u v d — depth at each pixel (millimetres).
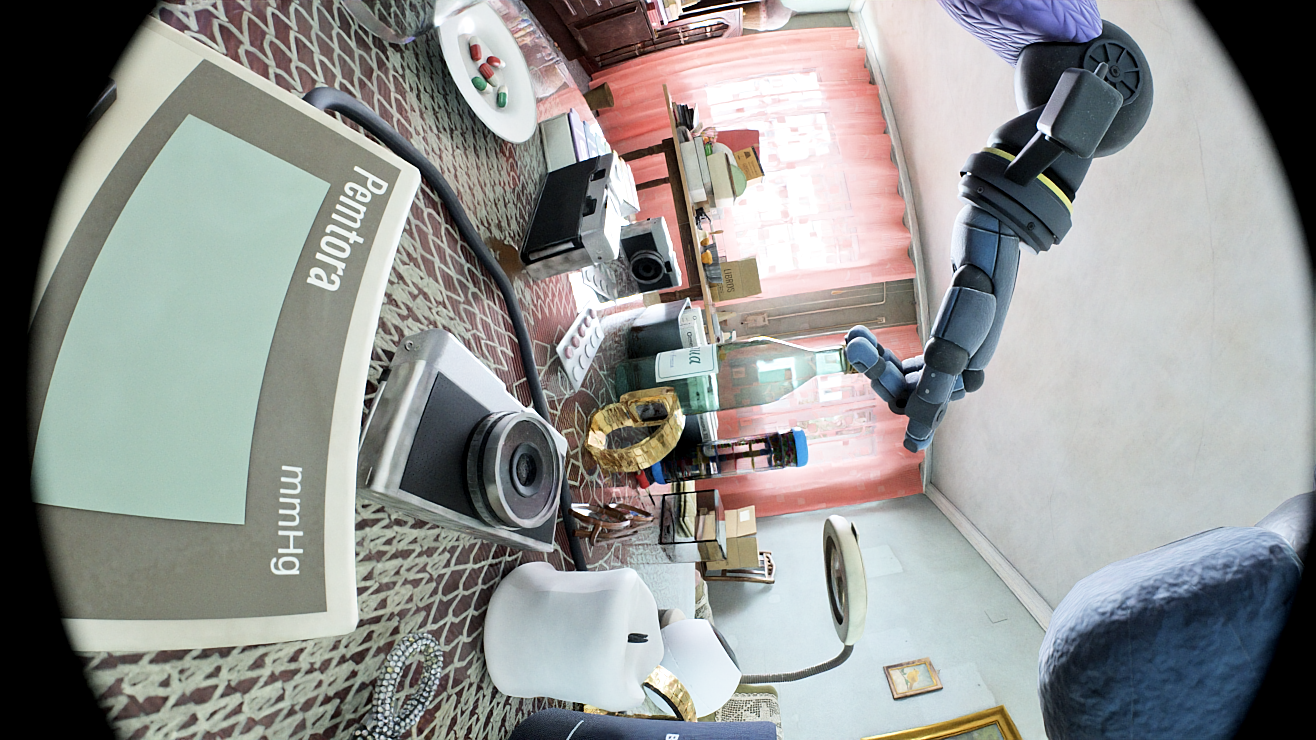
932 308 2625
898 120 2295
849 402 3090
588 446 292
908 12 1551
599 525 224
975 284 142
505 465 131
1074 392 1239
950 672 1356
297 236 53
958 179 1829
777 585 2419
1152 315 743
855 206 2492
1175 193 519
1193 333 575
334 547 54
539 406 226
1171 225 573
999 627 1469
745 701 1269
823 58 2217
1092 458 1135
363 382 67
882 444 2974
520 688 139
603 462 298
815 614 2064
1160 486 746
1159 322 715
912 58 1768
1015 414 1743
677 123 2002
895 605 1930
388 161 75
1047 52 79
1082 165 90
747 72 2408
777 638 1953
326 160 58
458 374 126
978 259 139
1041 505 1516
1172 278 623
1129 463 912
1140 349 824
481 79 165
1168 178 526
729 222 2684
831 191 2558
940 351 154
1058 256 1194
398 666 86
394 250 77
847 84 2329
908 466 3012
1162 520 722
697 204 2325
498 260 204
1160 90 417
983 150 128
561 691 136
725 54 2359
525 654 138
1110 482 1019
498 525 130
